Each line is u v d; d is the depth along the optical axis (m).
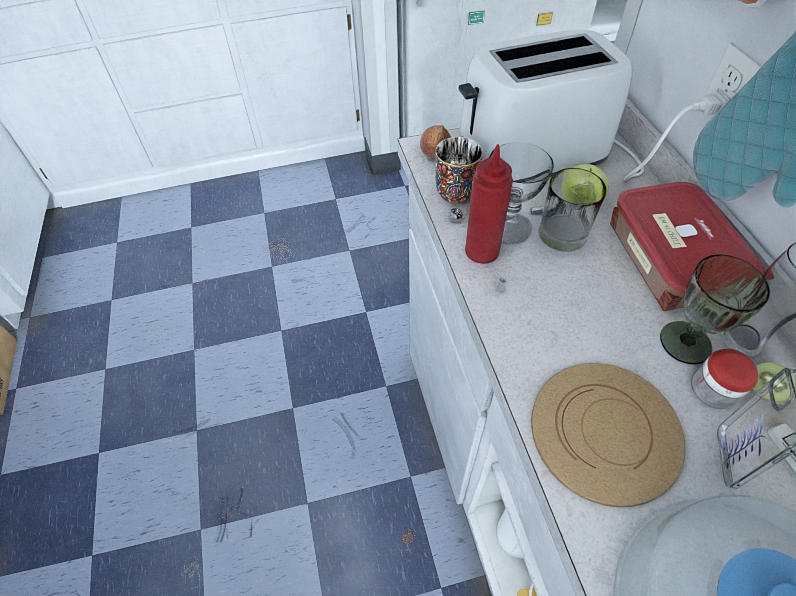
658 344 0.737
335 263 2.028
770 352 0.724
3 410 1.683
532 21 1.972
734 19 0.726
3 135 1.877
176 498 1.507
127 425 1.647
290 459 1.571
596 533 0.590
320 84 2.119
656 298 0.781
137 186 2.277
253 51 1.946
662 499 0.610
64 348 1.825
